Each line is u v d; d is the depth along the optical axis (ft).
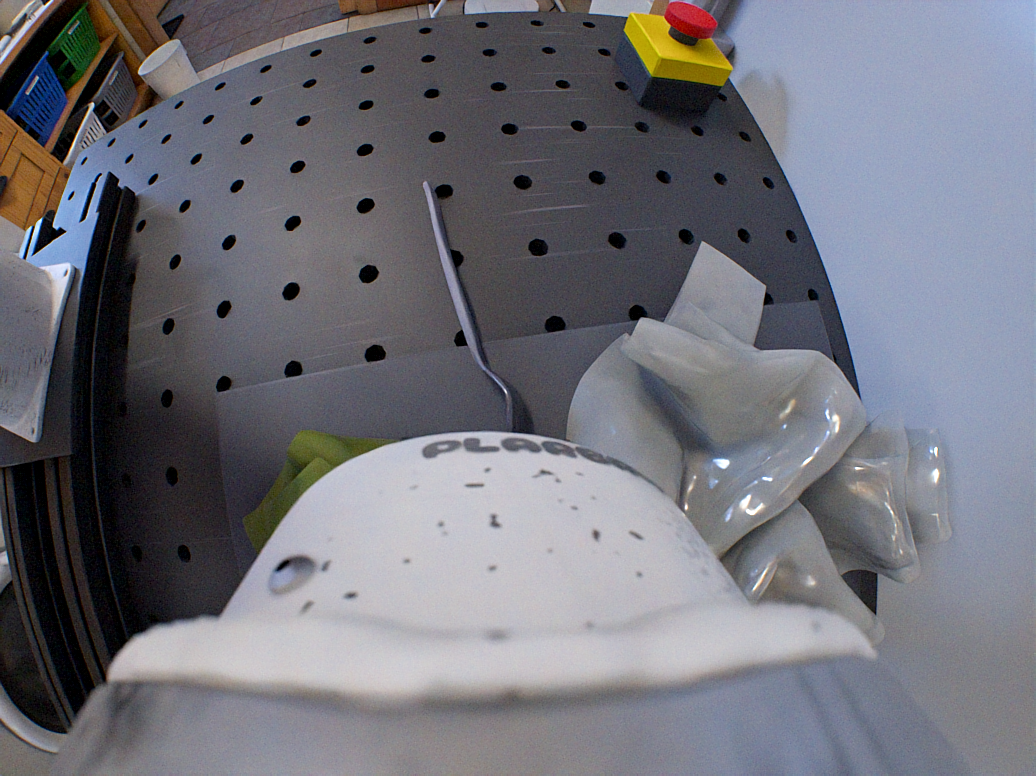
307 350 0.705
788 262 0.826
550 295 0.757
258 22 4.131
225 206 0.741
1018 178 0.247
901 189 0.533
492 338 0.735
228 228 0.733
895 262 0.608
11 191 1.458
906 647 0.564
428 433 0.685
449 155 0.797
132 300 0.686
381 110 0.810
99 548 0.536
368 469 0.171
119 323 0.674
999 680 0.252
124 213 0.692
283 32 4.079
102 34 2.079
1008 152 0.247
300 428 0.667
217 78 0.813
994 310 0.380
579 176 0.811
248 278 0.718
